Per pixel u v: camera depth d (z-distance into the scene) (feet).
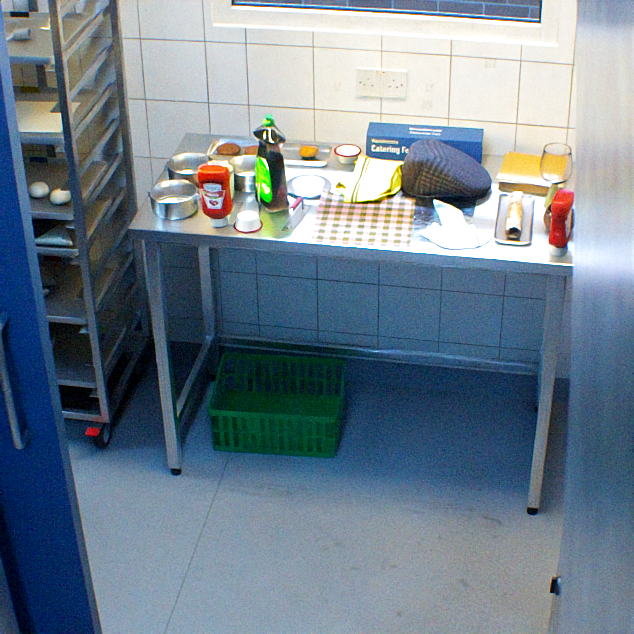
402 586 11.493
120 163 13.033
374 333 13.653
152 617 11.206
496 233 10.901
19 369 8.343
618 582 1.406
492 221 11.089
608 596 1.507
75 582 9.464
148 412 13.674
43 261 13.354
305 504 12.437
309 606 11.306
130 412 13.677
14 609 9.775
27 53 11.046
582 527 2.134
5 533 9.282
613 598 1.441
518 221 10.852
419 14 11.686
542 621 11.086
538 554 11.791
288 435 12.892
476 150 11.786
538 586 11.446
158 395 13.922
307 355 13.980
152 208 11.238
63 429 8.730
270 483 12.702
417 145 11.525
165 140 12.784
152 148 12.864
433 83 11.902
